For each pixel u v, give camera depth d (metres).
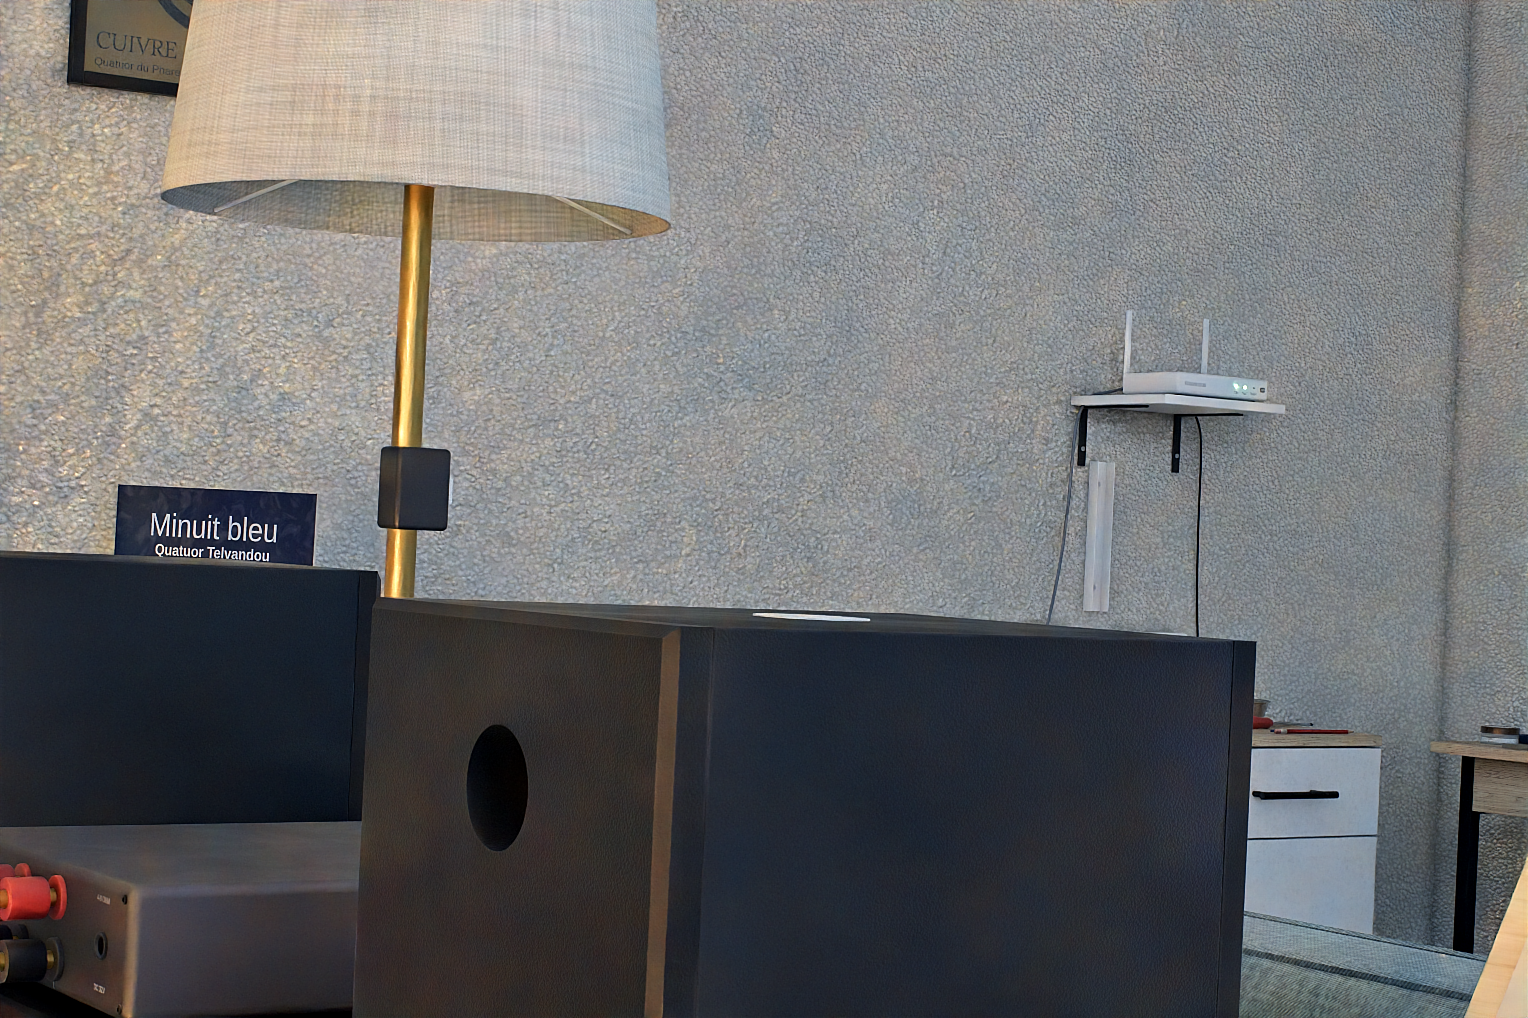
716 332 4.483
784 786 0.670
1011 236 4.818
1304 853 4.594
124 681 1.123
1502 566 5.330
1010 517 4.827
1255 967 1.397
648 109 2.006
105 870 0.904
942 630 0.718
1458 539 5.422
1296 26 5.189
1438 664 5.431
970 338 4.772
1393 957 1.381
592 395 4.356
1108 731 0.726
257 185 2.175
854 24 4.625
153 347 3.953
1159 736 0.736
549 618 0.700
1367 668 5.322
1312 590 5.236
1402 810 5.382
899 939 0.690
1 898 0.903
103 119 3.906
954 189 4.747
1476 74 5.438
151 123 3.946
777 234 4.546
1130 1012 0.732
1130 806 0.731
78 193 3.888
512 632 0.711
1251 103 5.129
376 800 0.769
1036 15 4.841
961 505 4.767
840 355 4.620
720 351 4.488
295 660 1.165
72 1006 0.920
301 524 3.617
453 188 2.239
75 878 0.907
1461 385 5.434
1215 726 0.748
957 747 0.699
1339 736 4.634
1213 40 5.074
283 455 4.067
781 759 0.669
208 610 1.143
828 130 4.599
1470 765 4.746
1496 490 5.350
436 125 1.884
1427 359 5.399
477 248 4.239
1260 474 5.157
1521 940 0.787
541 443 4.307
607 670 0.673
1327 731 4.654
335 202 2.220
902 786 0.689
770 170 4.536
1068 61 4.883
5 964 0.904
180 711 1.137
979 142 4.776
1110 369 4.949
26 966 0.904
